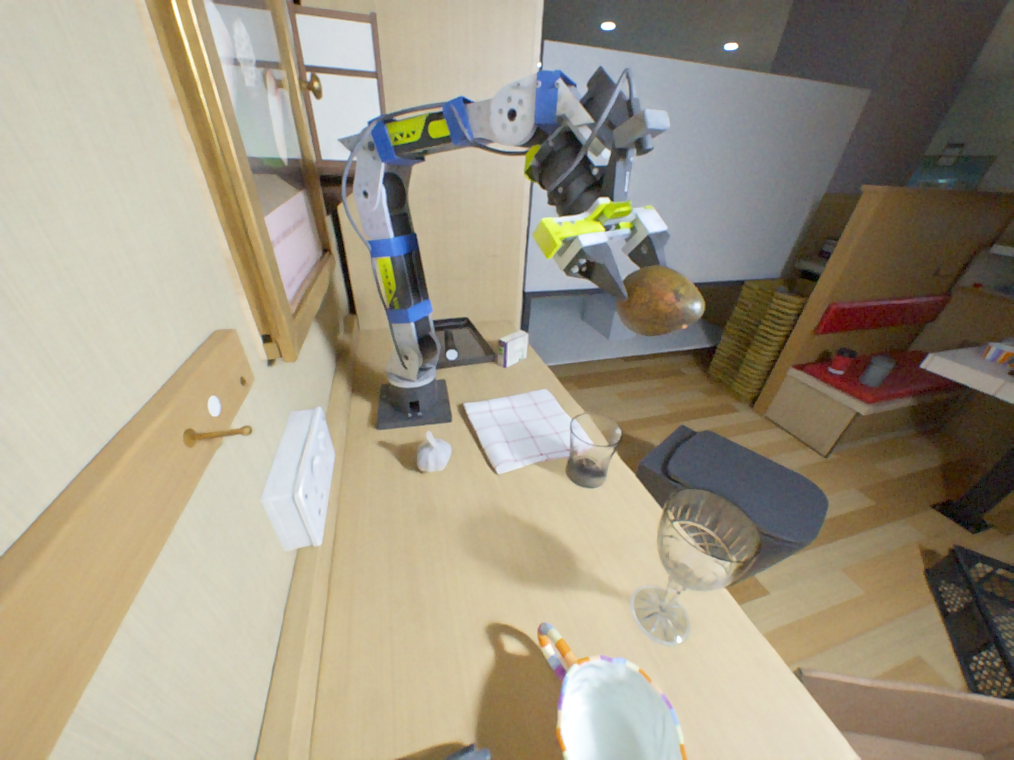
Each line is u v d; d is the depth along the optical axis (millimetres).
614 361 2817
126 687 164
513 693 341
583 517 517
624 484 574
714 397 2421
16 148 143
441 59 805
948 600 1295
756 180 1944
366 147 476
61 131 165
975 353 1512
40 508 137
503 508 525
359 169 497
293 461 369
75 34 178
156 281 220
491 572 442
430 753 304
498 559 457
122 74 210
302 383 507
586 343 2543
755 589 1309
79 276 166
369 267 993
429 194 940
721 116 1709
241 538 286
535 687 346
